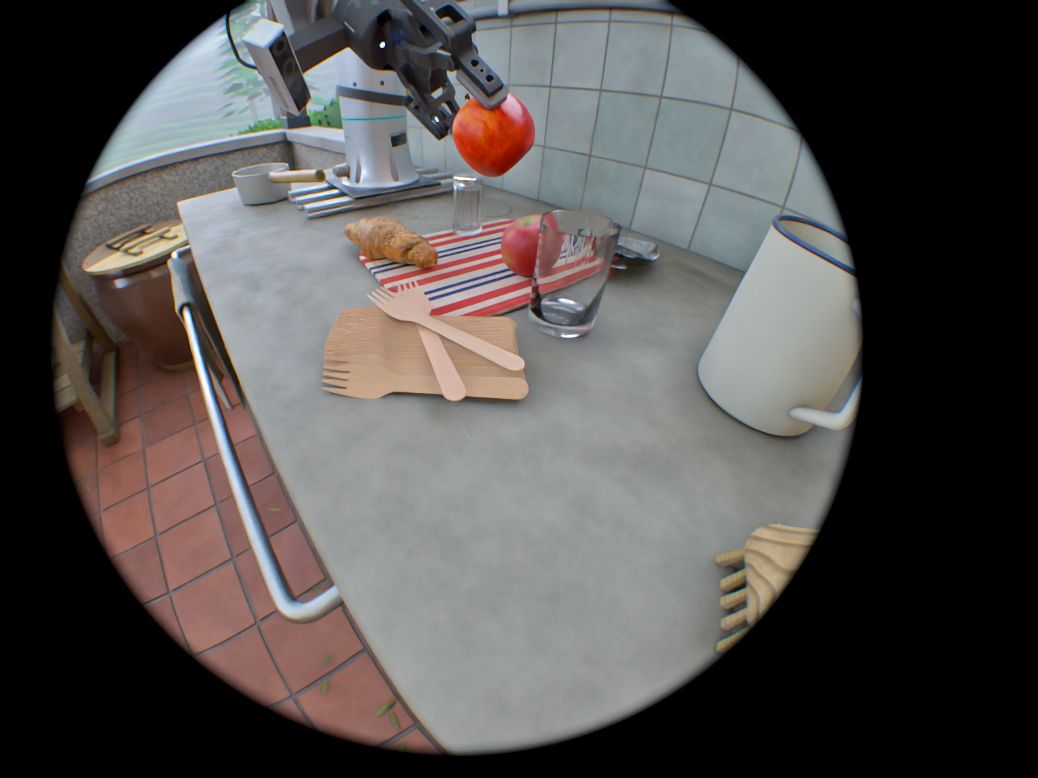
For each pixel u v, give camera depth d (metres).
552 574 0.172
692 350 0.316
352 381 0.275
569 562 0.176
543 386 0.279
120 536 0.876
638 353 0.312
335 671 0.691
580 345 0.321
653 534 0.186
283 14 0.252
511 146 0.259
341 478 0.216
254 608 0.785
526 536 0.188
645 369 0.295
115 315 1.179
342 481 0.214
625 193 0.544
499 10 0.535
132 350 1.587
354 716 0.615
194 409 1.298
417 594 0.165
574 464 0.224
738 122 0.379
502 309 0.359
